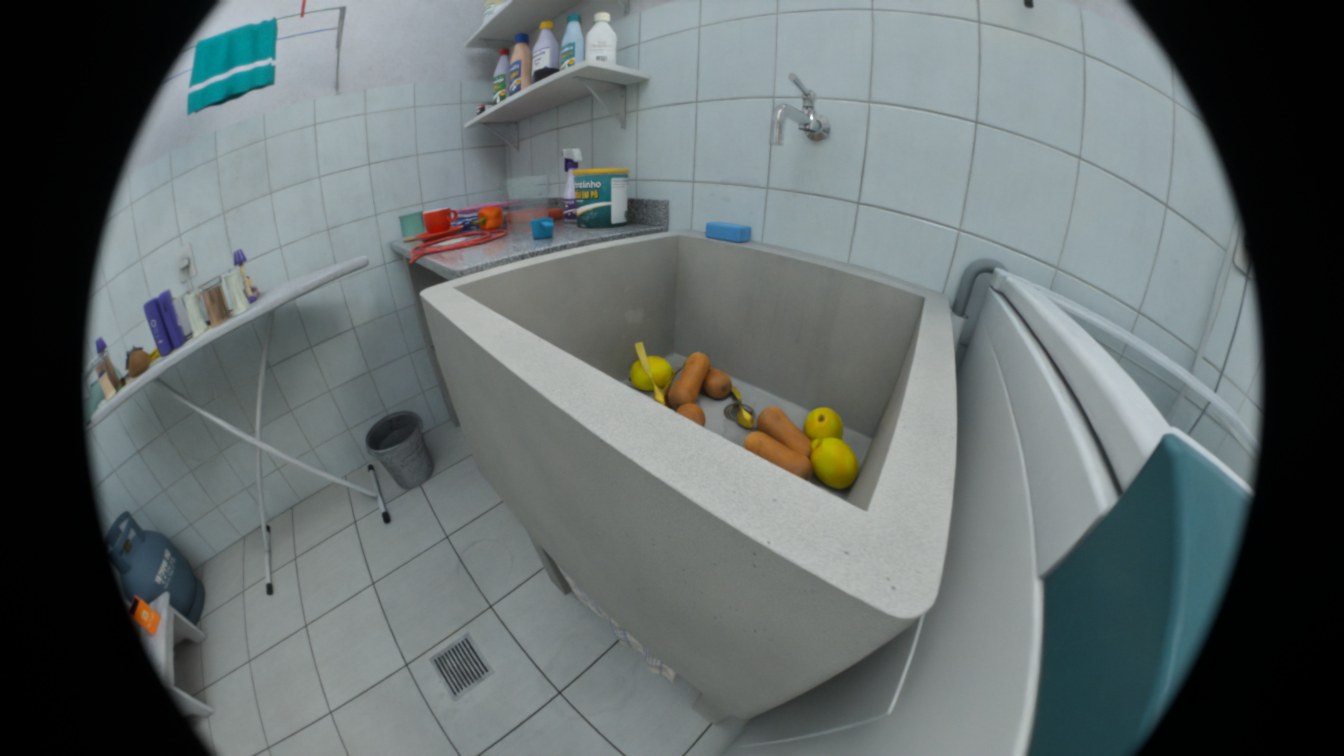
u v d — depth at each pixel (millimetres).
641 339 796
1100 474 81
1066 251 324
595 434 187
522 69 798
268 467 799
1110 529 58
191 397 467
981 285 462
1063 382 153
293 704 334
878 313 541
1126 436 70
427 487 1158
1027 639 77
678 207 831
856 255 607
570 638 774
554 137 1009
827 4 385
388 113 786
